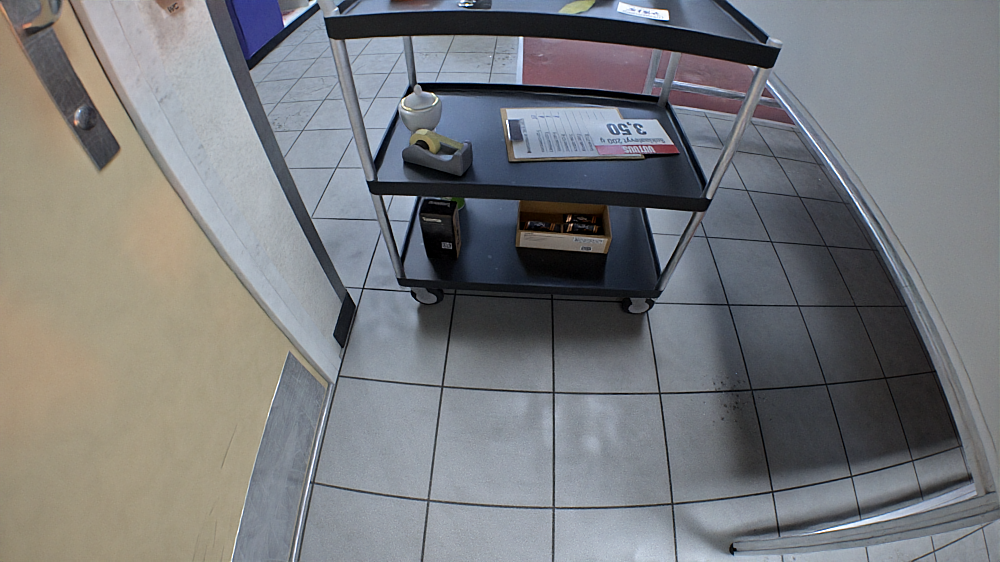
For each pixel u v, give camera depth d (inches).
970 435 11.14
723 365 42.52
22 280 9.51
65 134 11.03
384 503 33.22
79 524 10.46
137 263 15.96
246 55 87.83
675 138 37.40
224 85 21.24
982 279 11.36
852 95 20.20
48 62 9.36
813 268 51.84
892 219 17.43
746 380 41.21
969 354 11.67
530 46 96.07
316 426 36.92
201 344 21.02
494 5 23.58
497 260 44.27
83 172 12.27
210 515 19.87
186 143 18.26
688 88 68.79
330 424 37.78
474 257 44.48
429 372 42.01
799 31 24.98
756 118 78.73
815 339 44.27
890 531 14.32
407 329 45.24
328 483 33.97
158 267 17.48
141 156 15.66
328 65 90.13
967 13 10.55
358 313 46.36
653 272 43.56
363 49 95.77
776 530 30.49
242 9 81.07
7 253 8.82
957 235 12.91
